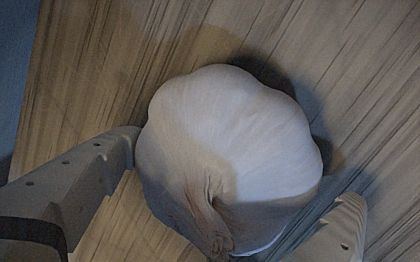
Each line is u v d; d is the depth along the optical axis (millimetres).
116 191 164
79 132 156
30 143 169
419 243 128
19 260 82
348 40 107
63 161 99
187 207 94
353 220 98
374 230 132
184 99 96
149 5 122
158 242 170
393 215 127
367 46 106
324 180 129
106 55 136
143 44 129
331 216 97
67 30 136
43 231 68
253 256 155
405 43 103
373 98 112
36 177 94
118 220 172
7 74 248
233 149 93
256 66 119
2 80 248
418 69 105
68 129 157
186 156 95
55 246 68
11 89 260
